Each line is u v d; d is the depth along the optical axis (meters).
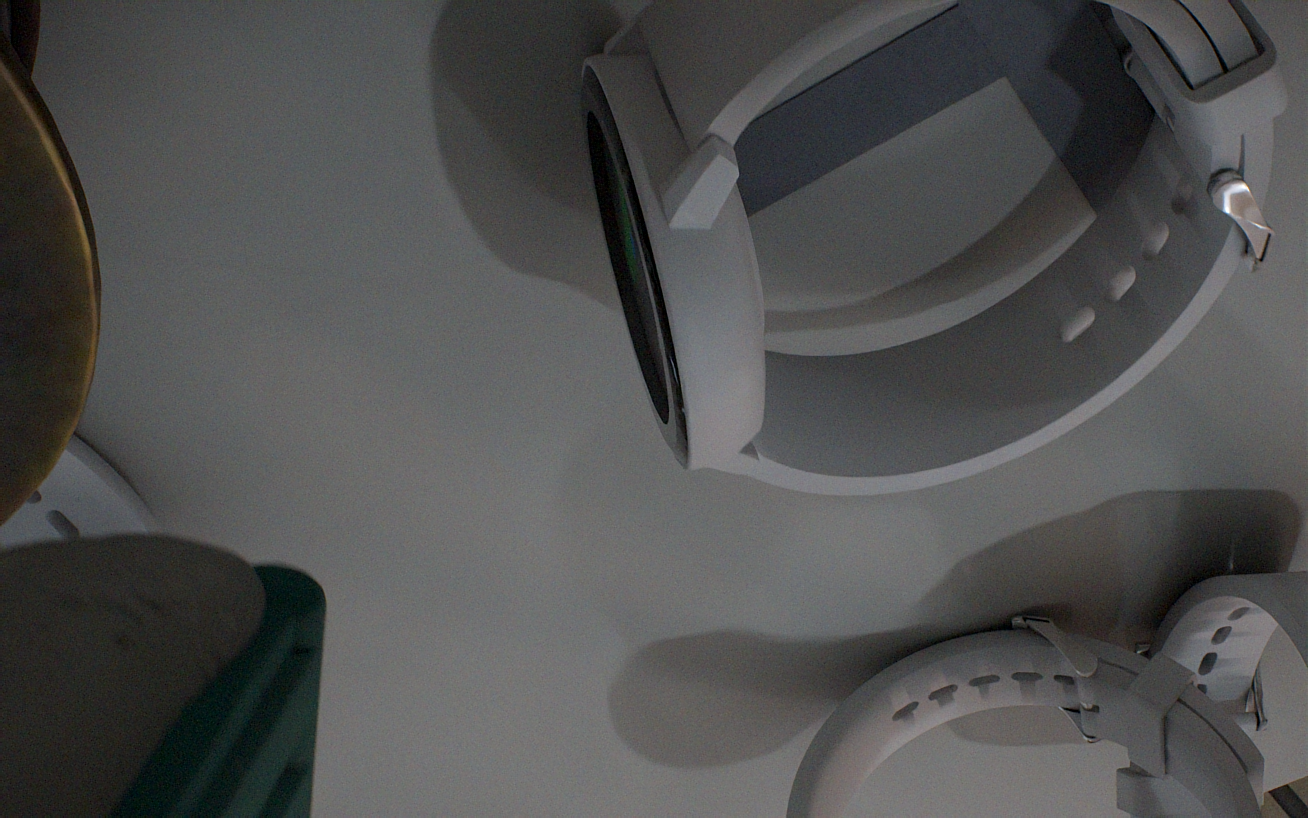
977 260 0.217
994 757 0.322
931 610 0.279
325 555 0.247
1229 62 0.166
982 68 0.192
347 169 0.192
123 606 0.059
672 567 0.261
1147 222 0.201
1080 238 0.211
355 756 0.292
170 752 0.055
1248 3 0.190
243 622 0.062
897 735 0.295
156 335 0.208
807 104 0.193
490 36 0.181
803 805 0.274
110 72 0.177
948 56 0.190
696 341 0.162
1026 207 0.211
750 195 0.203
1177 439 0.252
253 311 0.207
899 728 0.294
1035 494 0.258
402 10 0.177
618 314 0.216
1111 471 0.256
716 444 0.173
